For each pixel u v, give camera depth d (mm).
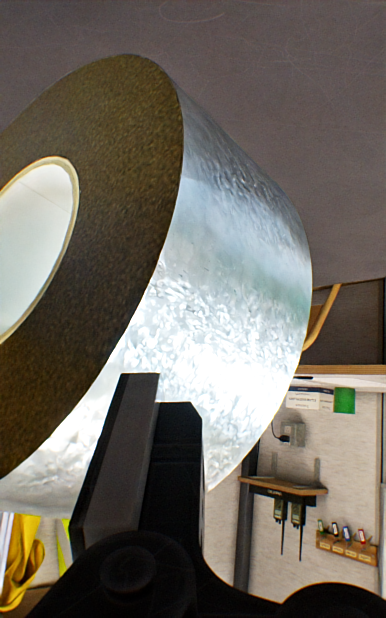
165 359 116
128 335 108
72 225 139
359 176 478
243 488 2434
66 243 138
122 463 65
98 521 56
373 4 282
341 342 2262
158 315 112
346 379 1626
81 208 140
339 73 340
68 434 111
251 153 455
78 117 165
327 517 2130
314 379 1739
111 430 71
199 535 60
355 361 2190
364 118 387
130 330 108
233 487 2427
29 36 333
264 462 2437
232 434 141
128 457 66
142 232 117
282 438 2260
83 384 109
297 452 2310
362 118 387
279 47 322
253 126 412
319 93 363
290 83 355
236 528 2411
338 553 2040
